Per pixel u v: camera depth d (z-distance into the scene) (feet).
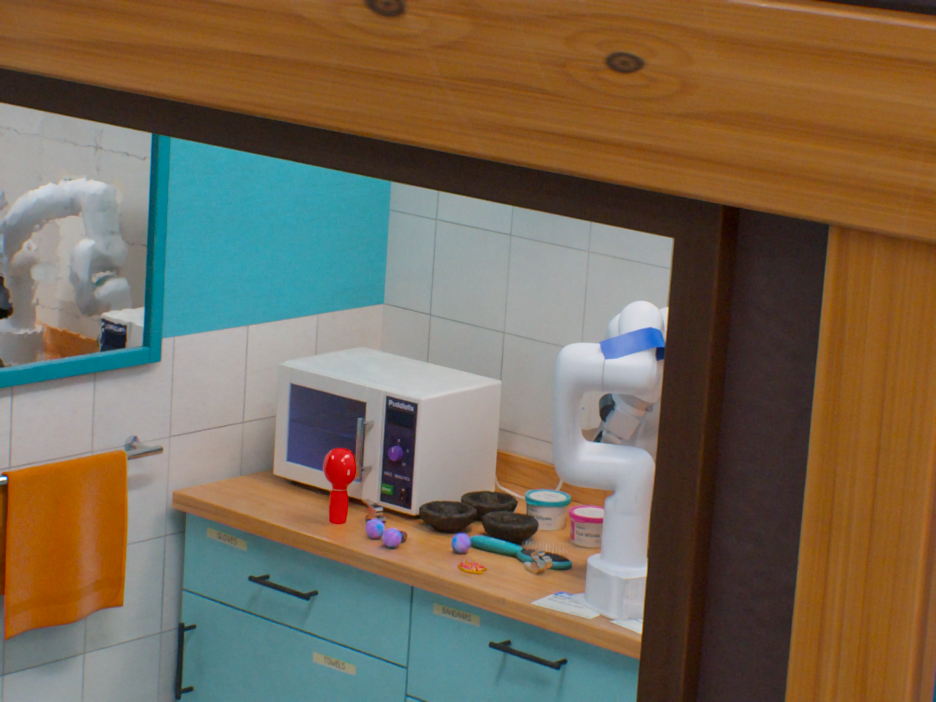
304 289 18.165
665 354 3.590
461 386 17.289
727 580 3.614
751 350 3.547
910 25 3.232
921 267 3.289
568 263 17.698
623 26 3.508
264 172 17.674
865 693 3.412
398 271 18.682
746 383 3.558
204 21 4.009
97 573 16.877
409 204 18.547
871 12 3.292
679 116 3.467
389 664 16.506
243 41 3.961
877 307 3.337
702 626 3.647
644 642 3.667
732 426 3.581
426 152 3.824
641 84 3.500
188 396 17.519
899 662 3.374
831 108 3.317
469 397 17.292
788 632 3.559
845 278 3.362
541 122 3.615
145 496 17.389
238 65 3.973
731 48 3.403
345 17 3.824
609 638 15.214
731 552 3.605
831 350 3.387
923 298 3.293
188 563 17.580
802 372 3.499
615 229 17.415
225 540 17.326
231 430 17.879
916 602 3.350
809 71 3.331
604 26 3.528
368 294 18.662
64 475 16.487
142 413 17.235
